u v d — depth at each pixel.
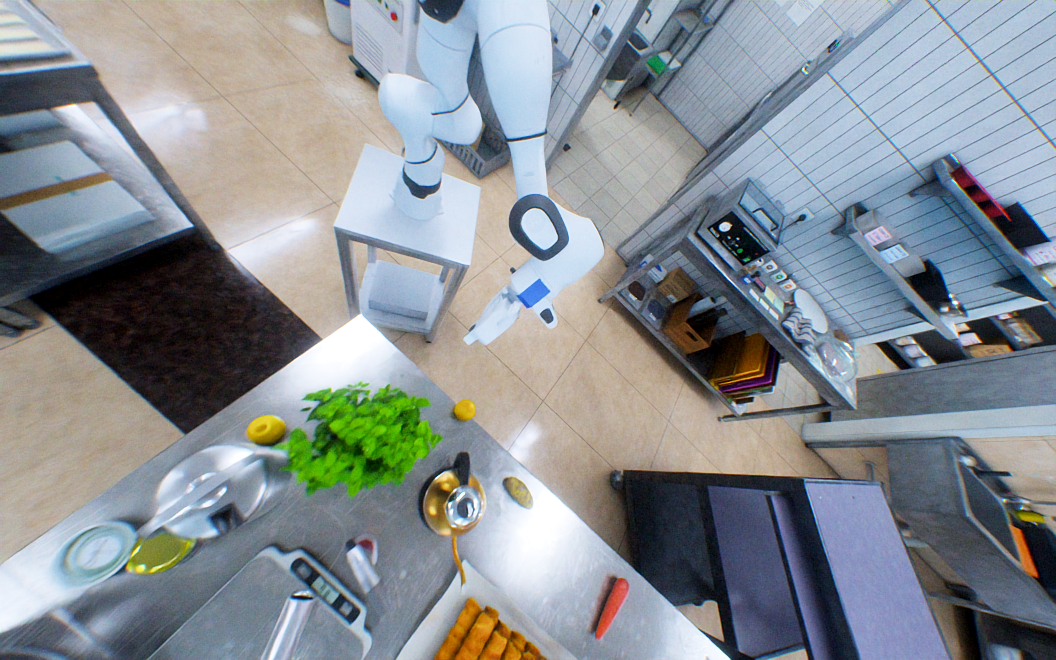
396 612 0.663
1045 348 2.253
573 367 2.139
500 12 0.414
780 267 2.110
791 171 1.792
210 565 0.580
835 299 2.068
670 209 2.306
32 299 1.199
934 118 1.405
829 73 1.494
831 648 0.963
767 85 3.818
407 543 0.715
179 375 1.293
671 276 2.446
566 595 0.813
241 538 0.609
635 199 3.267
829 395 1.868
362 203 0.980
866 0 3.078
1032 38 1.172
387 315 1.592
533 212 0.497
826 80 1.512
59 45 0.789
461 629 0.667
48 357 1.161
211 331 1.391
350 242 0.995
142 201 1.294
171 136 1.620
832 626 0.932
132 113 1.584
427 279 1.648
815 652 0.933
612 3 1.776
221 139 1.721
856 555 1.036
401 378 0.841
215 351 1.370
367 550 0.603
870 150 1.574
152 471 0.593
